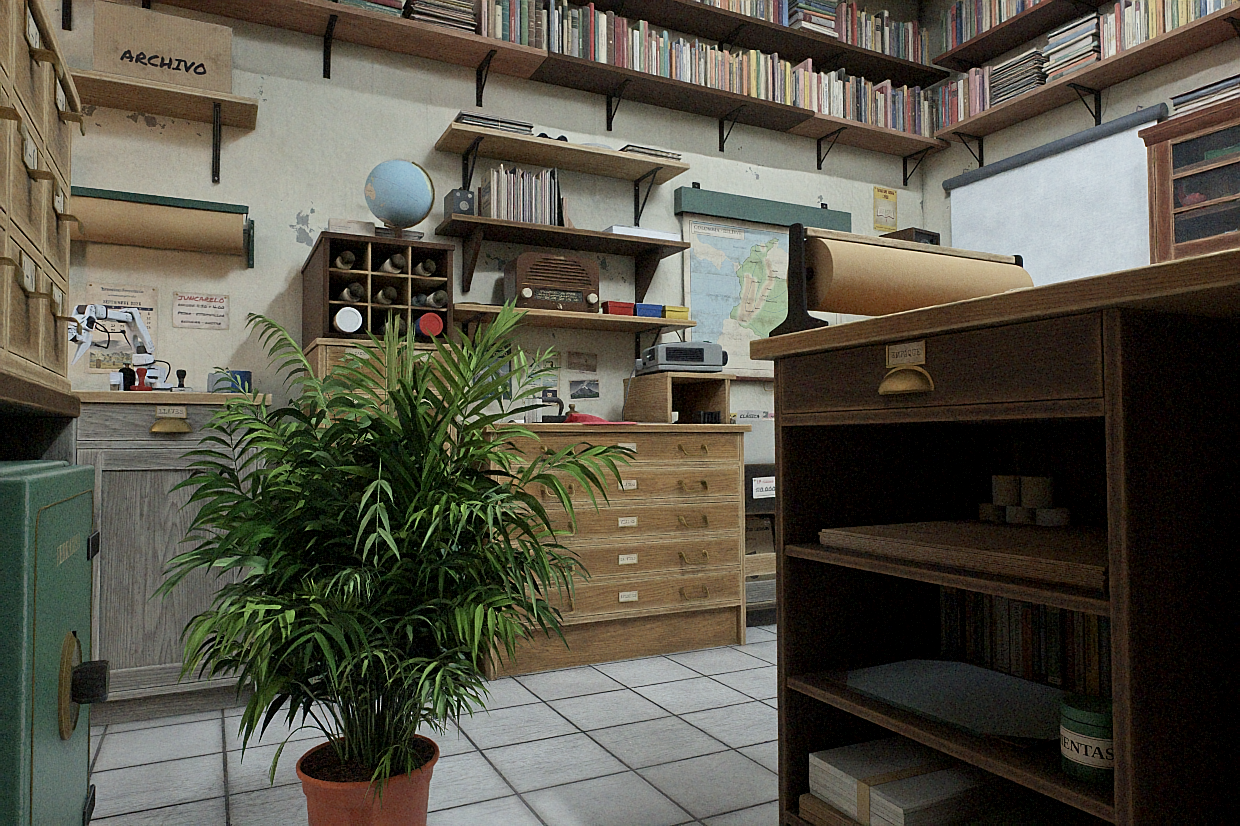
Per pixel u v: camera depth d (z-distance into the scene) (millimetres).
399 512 1363
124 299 2766
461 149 3258
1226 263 809
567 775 1874
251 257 2948
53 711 769
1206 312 980
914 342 1205
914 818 1253
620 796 1761
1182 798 959
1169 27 3127
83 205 2556
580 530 2774
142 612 2254
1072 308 955
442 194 3274
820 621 1512
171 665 2274
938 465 1661
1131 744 919
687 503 2983
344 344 2488
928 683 1399
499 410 3352
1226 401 1027
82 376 2708
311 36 3068
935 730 1195
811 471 1513
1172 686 957
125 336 2491
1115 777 933
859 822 1329
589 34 3369
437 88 3278
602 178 3598
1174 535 968
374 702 1359
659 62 3514
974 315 1075
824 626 1515
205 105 2748
